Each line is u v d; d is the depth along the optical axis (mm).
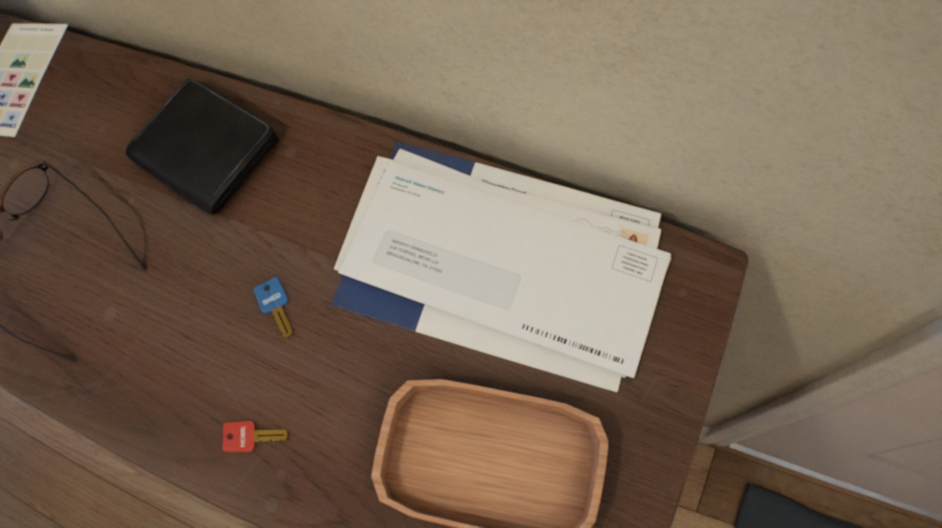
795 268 581
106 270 557
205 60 652
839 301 600
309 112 603
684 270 543
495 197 563
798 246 546
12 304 549
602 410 508
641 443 499
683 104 447
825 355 721
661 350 522
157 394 521
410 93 571
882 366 648
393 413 492
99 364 530
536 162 596
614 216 560
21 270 560
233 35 588
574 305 530
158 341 535
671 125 473
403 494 488
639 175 550
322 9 504
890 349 628
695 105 443
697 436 500
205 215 572
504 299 533
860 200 456
